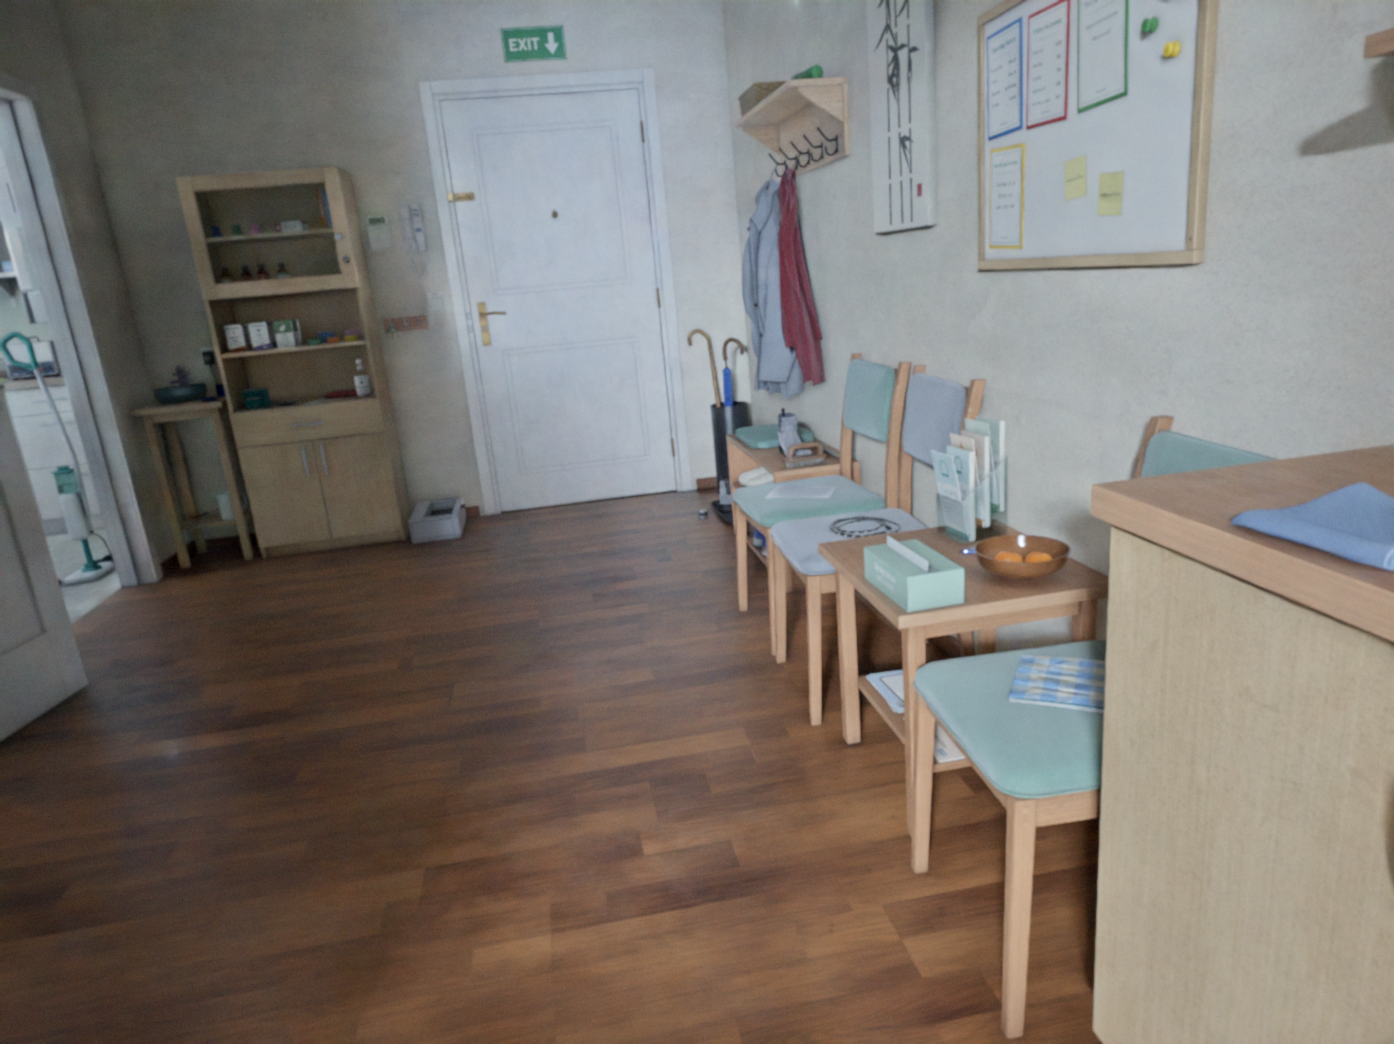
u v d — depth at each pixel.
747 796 2.147
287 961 1.743
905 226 2.651
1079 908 1.696
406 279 4.635
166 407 4.262
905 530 2.494
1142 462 1.662
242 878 2.010
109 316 4.206
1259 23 1.359
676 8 4.534
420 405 4.802
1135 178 1.660
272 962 1.744
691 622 3.233
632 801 2.169
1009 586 1.852
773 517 2.802
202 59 4.244
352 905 1.887
